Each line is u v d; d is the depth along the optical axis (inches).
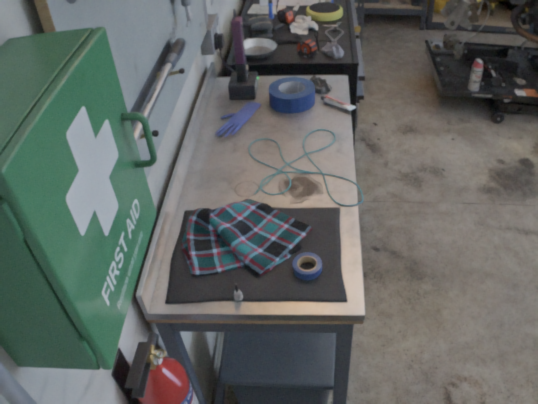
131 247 26.22
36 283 18.67
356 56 68.08
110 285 23.50
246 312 41.11
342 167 52.59
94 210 21.53
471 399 73.06
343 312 40.95
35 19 23.63
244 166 53.01
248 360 56.96
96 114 21.19
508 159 109.00
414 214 97.70
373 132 115.30
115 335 24.12
